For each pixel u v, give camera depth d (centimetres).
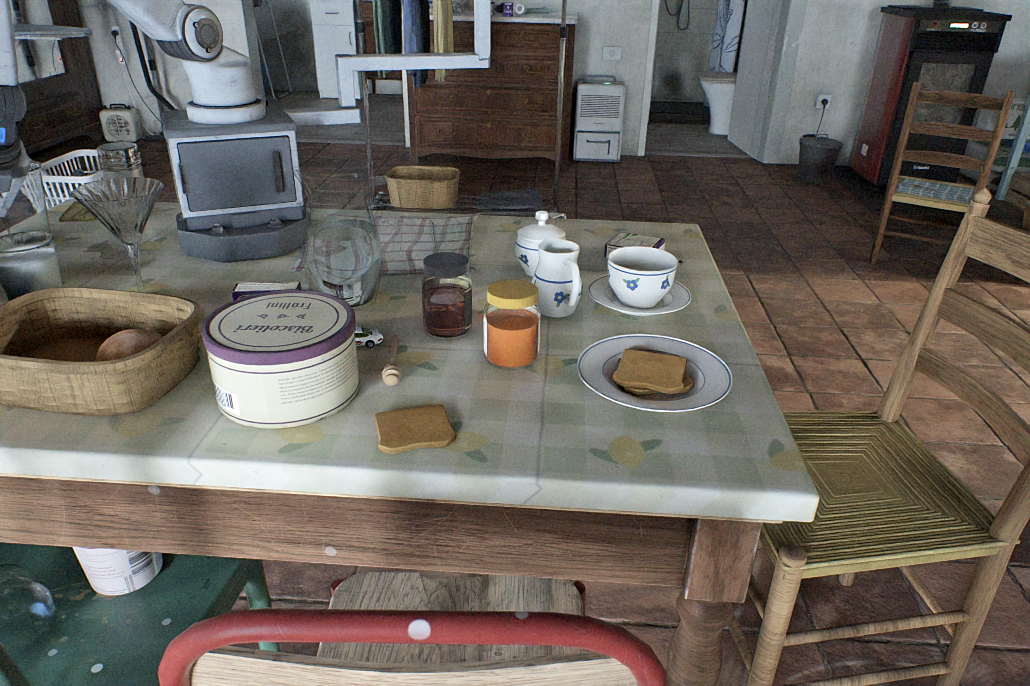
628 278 107.8
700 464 78.8
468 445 81.0
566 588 104.9
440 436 81.0
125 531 89.3
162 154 497.3
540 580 106.1
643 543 84.7
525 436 82.7
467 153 478.2
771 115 493.9
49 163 383.7
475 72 454.2
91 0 496.8
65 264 123.9
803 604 162.8
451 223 146.1
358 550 88.1
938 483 129.7
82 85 501.3
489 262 128.5
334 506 85.2
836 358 263.5
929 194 329.1
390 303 112.9
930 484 129.6
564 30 335.1
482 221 147.8
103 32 505.6
